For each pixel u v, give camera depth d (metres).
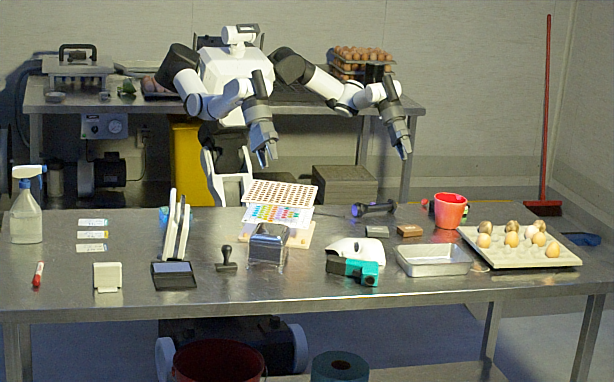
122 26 4.822
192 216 2.763
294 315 4.071
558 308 4.330
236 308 2.259
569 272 2.604
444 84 5.455
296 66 3.277
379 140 5.465
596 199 5.328
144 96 4.293
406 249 2.598
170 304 2.210
